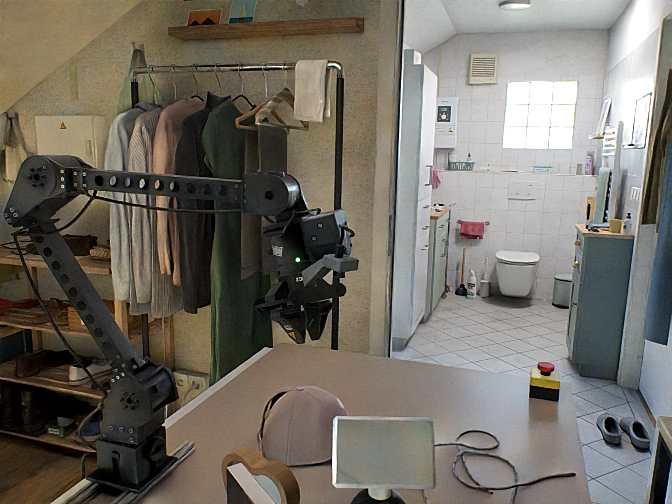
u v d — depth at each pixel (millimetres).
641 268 3080
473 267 5271
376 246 2093
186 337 2444
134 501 930
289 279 815
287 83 2106
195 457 1077
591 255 3223
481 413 1285
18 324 2286
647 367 3033
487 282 5143
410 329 3721
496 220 5133
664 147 2491
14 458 2355
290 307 807
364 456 226
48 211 969
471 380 1470
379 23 1964
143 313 1991
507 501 961
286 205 804
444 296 5072
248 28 2001
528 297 5162
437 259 4365
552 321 4459
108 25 2288
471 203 5176
